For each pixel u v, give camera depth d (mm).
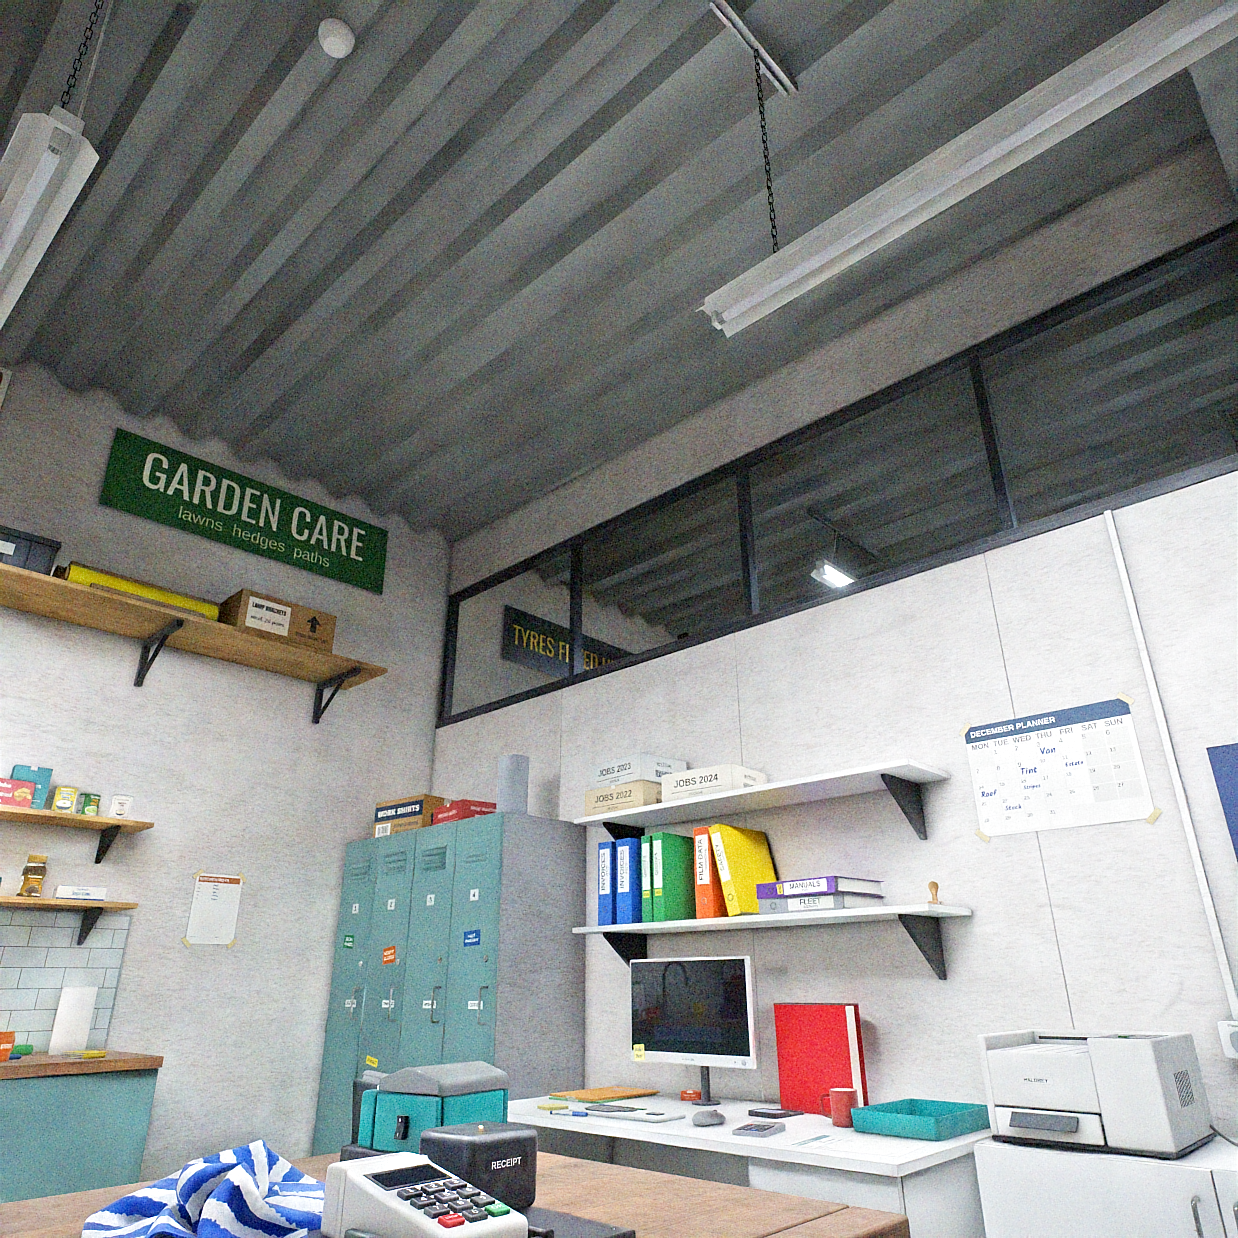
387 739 4815
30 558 3429
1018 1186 2004
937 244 3417
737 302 2337
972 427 4430
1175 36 1657
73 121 1861
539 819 3799
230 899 3976
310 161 3048
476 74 2762
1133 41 1696
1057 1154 1970
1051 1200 1953
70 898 3361
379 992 3893
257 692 4342
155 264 3384
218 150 2974
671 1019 3061
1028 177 3053
